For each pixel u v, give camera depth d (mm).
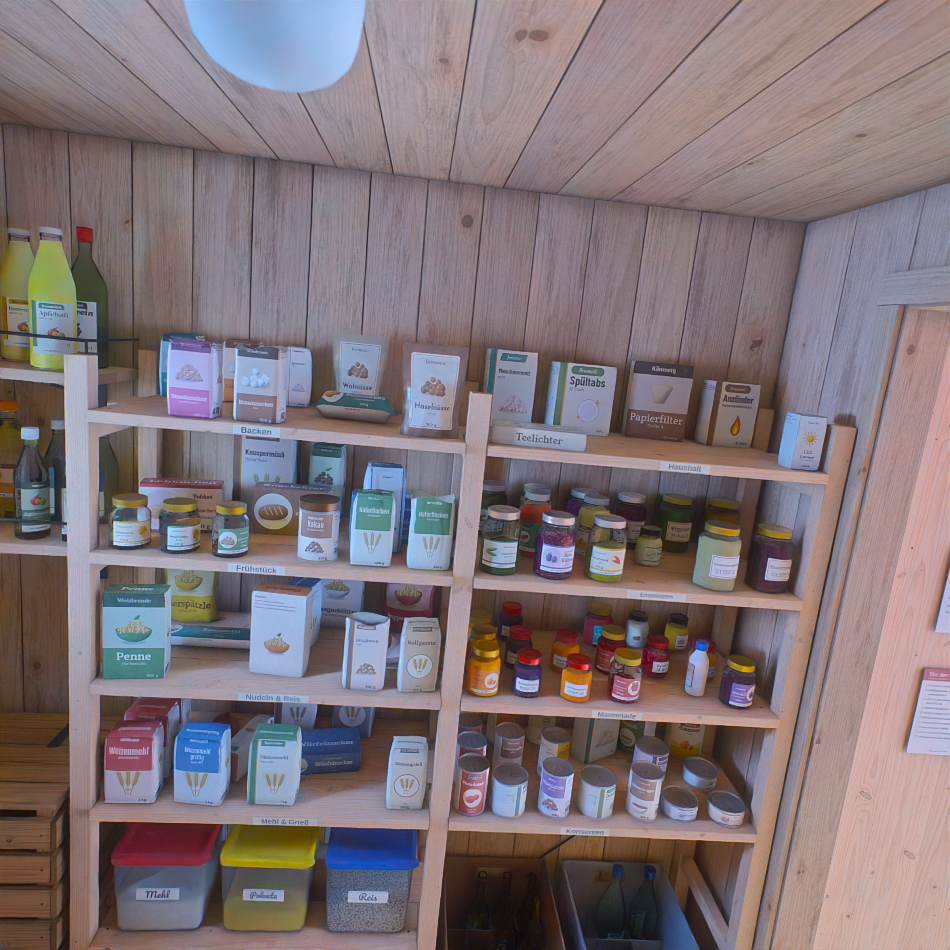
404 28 831
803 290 1694
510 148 1293
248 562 1370
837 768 1526
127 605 1393
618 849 2034
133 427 1688
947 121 964
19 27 967
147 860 1513
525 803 1605
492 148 1304
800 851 1564
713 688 1639
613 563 1450
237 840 1592
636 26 767
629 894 2046
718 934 1751
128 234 1594
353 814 1513
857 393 1453
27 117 1460
